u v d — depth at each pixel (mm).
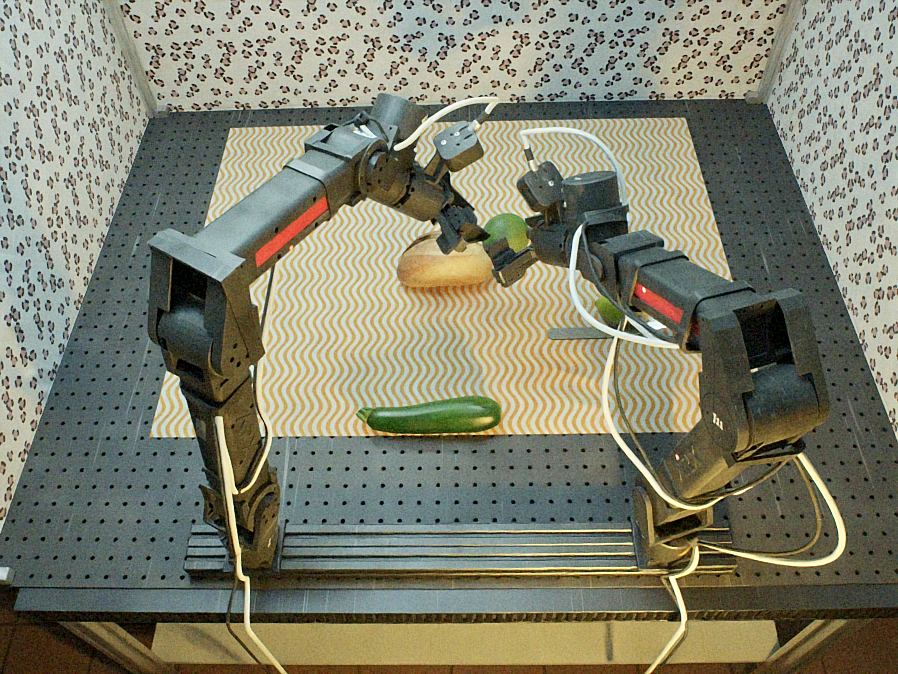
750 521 995
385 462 1065
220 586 969
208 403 732
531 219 1056
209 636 1492
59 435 1108
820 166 1276
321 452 1078
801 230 1296
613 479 1038
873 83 1101
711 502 790
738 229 1302
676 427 1080
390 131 846
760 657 1433
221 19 1384
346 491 1041
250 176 1422
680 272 716
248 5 1362
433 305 1226
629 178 1384
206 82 1492
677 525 899
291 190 730
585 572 952
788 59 1392
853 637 1664
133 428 1111
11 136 1060
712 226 1307
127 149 1436
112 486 1062
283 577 970
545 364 1151
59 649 1707
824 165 1262
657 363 1146
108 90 1358
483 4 1359
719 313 610
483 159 1427
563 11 1368
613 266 793
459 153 883
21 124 1085
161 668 1452
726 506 1009
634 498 881
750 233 1301
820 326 1176
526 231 959
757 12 1363
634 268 753
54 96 1175
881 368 1096
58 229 1185
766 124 1463
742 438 609
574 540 958
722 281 679
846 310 1193
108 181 1357
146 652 1375
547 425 1090
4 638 1725
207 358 671
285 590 967
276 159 1448
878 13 1082
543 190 911
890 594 935
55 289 1174
